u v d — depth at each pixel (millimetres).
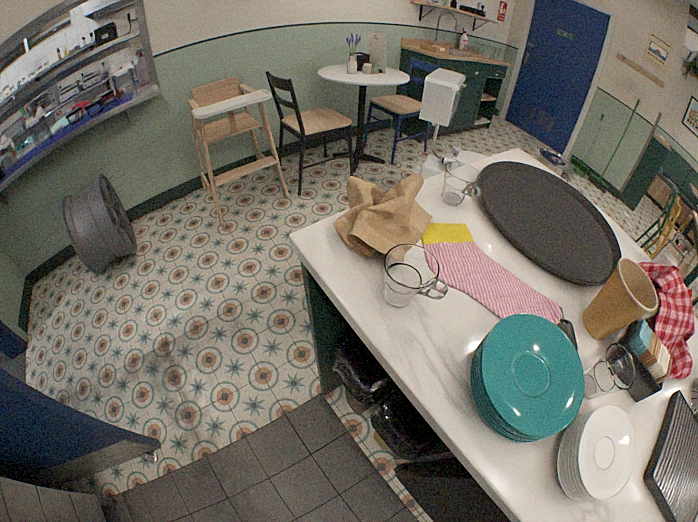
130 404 1035
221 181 1537
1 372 285
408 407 918
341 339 795
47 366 1051
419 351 319
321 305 592
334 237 425
